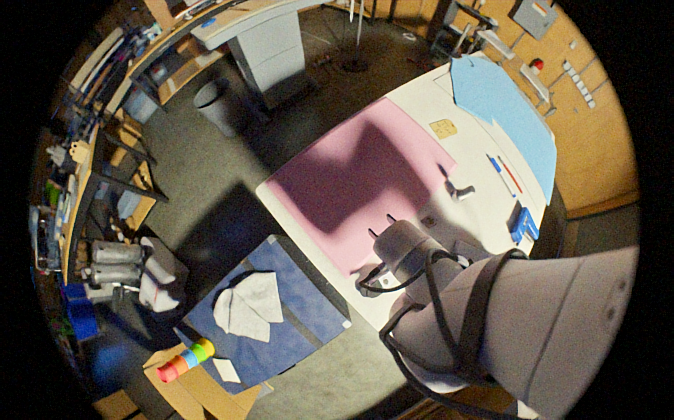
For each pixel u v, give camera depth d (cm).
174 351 56.5
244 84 146.4
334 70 147.8
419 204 35.5
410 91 42.4
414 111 41.0
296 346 63.6
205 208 124.4
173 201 125.5
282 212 36.5
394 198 35.7
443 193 37.2
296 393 99.5
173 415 32.3
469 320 7.5
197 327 63.5
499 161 39.1
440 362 7.7
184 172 130.0
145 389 78.3
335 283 34.2
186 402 48.5
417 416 74.4
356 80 145.1
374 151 37.4
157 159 133.6
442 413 74.4
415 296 18.5
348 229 34.7
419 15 135.2
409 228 24.2
